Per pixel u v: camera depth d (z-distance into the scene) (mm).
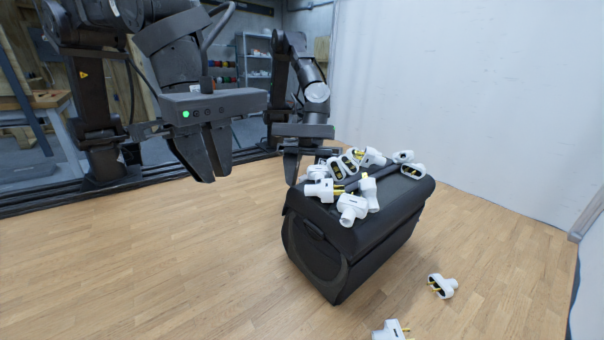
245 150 867
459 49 621
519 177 575
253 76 4873
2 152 2780
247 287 357
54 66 3274
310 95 498
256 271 385
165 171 674
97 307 317
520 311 344
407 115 785
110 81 3780
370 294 357
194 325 302
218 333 295
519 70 534
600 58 439
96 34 375
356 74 915
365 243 265
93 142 524
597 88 448
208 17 278
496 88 575
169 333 292
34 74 3137
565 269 424
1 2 2870
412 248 454
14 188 1710
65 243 420
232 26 4633
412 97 757
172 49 246
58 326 293
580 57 459
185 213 519
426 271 404
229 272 381
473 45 595
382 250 346
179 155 285
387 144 869
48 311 309
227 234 463
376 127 898
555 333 317
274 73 722
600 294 297
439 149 722
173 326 300
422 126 744
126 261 390
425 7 664
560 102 493
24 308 311
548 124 515
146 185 616
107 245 421
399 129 819
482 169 638
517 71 537
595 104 455
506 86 558
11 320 297
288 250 395
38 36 3016
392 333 289
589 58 450
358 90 926
